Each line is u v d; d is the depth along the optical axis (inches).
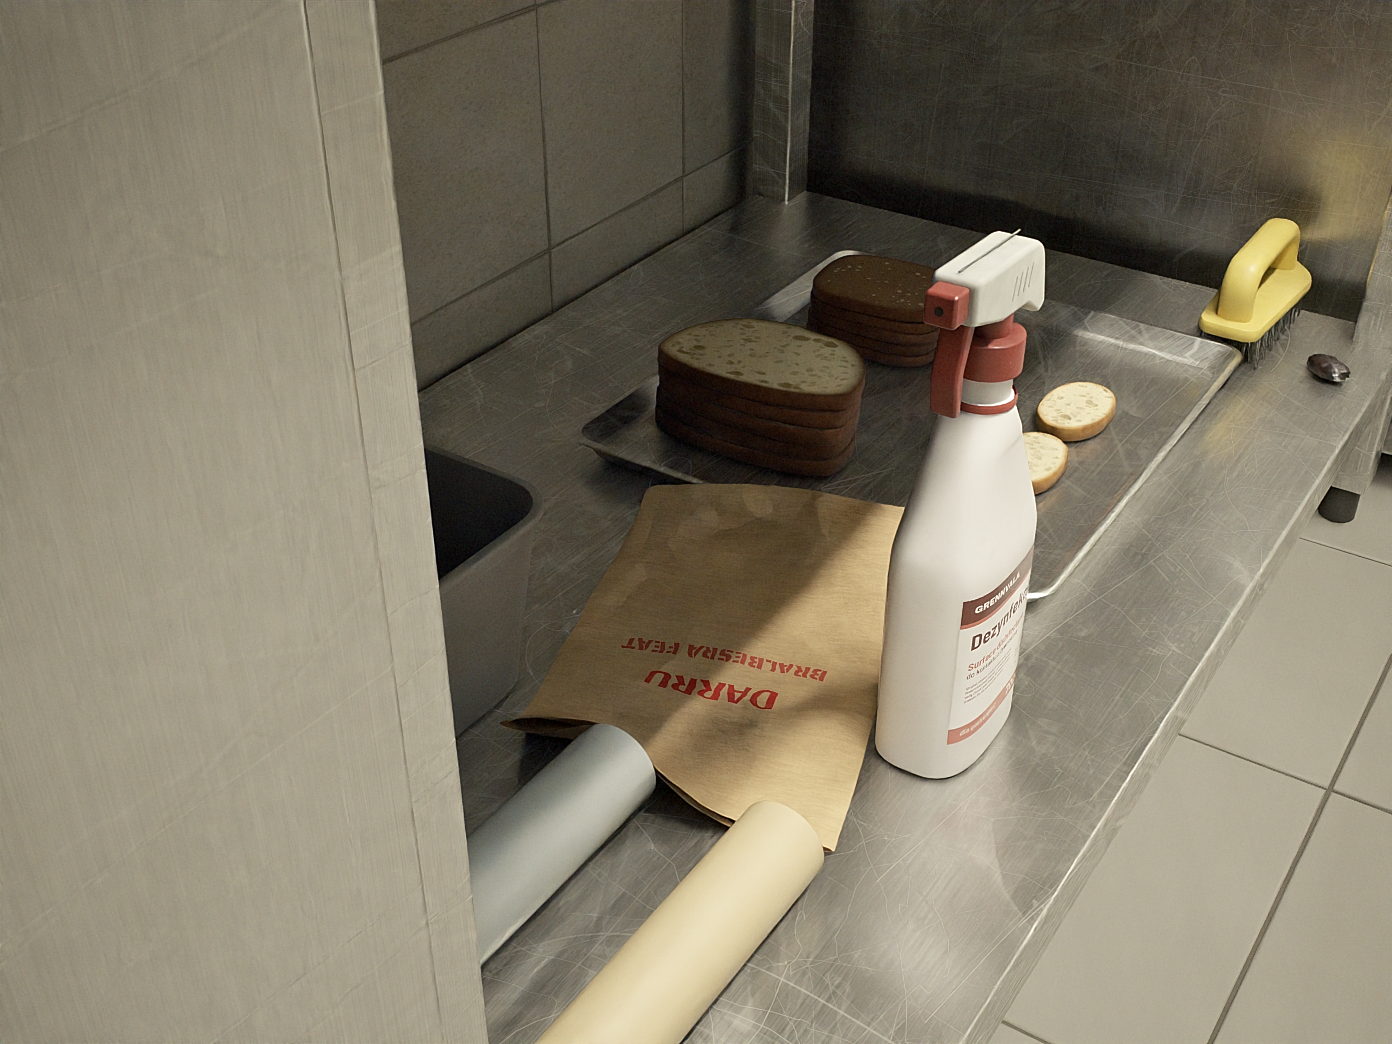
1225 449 44.30
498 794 32.46
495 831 29.11
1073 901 31.58
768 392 41.78
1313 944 37.87
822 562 38.58
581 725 32.65
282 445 4.79
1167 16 51.68
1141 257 56.05
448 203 47.46
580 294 54.80
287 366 4.71
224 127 4.23
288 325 4.66
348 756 5.54
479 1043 12.36
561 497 42.05
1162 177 54.27
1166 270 55.75
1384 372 48.24
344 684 5.40
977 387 29.18
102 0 3.80
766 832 29.21
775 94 57.66
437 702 10.44
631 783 30.98
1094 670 35.96
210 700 4.87
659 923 27.43
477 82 46.90
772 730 33.83
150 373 4.28
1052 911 30.11
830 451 42.29
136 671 4.57
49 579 4.20
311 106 4.47
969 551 29.92
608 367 48.30
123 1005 4.95
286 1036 5.74
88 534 4.26
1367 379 47.83
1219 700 45.52
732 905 27.86
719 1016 27.76
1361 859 40.23
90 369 4.10
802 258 55.22
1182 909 38.80
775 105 57.87
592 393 46.90
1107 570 39.30
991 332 28.68
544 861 29.07
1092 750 33.67
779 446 42.41
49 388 4.01
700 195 59.48
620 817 30.82
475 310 50.15
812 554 38.88
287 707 5.18
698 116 57.69
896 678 31.95
